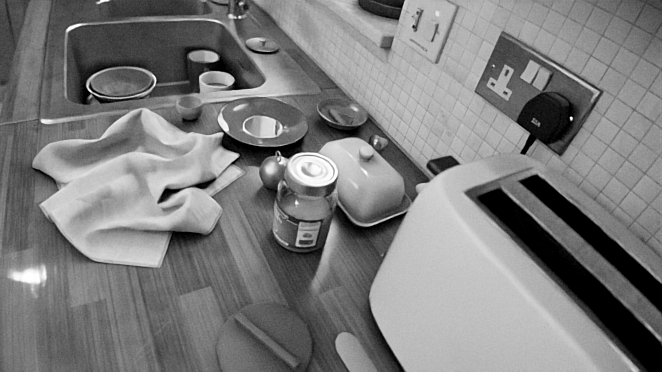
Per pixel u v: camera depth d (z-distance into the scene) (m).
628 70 0.343
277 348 0.339
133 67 0.894
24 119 0.518
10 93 0.556
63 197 0.414
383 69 0.668
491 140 0.504
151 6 0.998
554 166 0.434
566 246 0.263
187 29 0.926
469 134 0.534
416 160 0.641
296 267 0.433
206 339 0.349
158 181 0.456
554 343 0.212
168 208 0.455
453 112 0.551
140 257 0.396
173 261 0.404
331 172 0.409
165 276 0.388
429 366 0.316
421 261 0.300
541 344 0.218
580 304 0.224
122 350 0.321
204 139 0.499
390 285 0.349
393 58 0.640
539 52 0.417
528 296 0.226
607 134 0.374
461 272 0.264
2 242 0.366
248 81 0.839
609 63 0.358
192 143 0.490
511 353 0.237
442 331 0.292
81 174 0.450
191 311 0.366
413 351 0.332
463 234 0.261
